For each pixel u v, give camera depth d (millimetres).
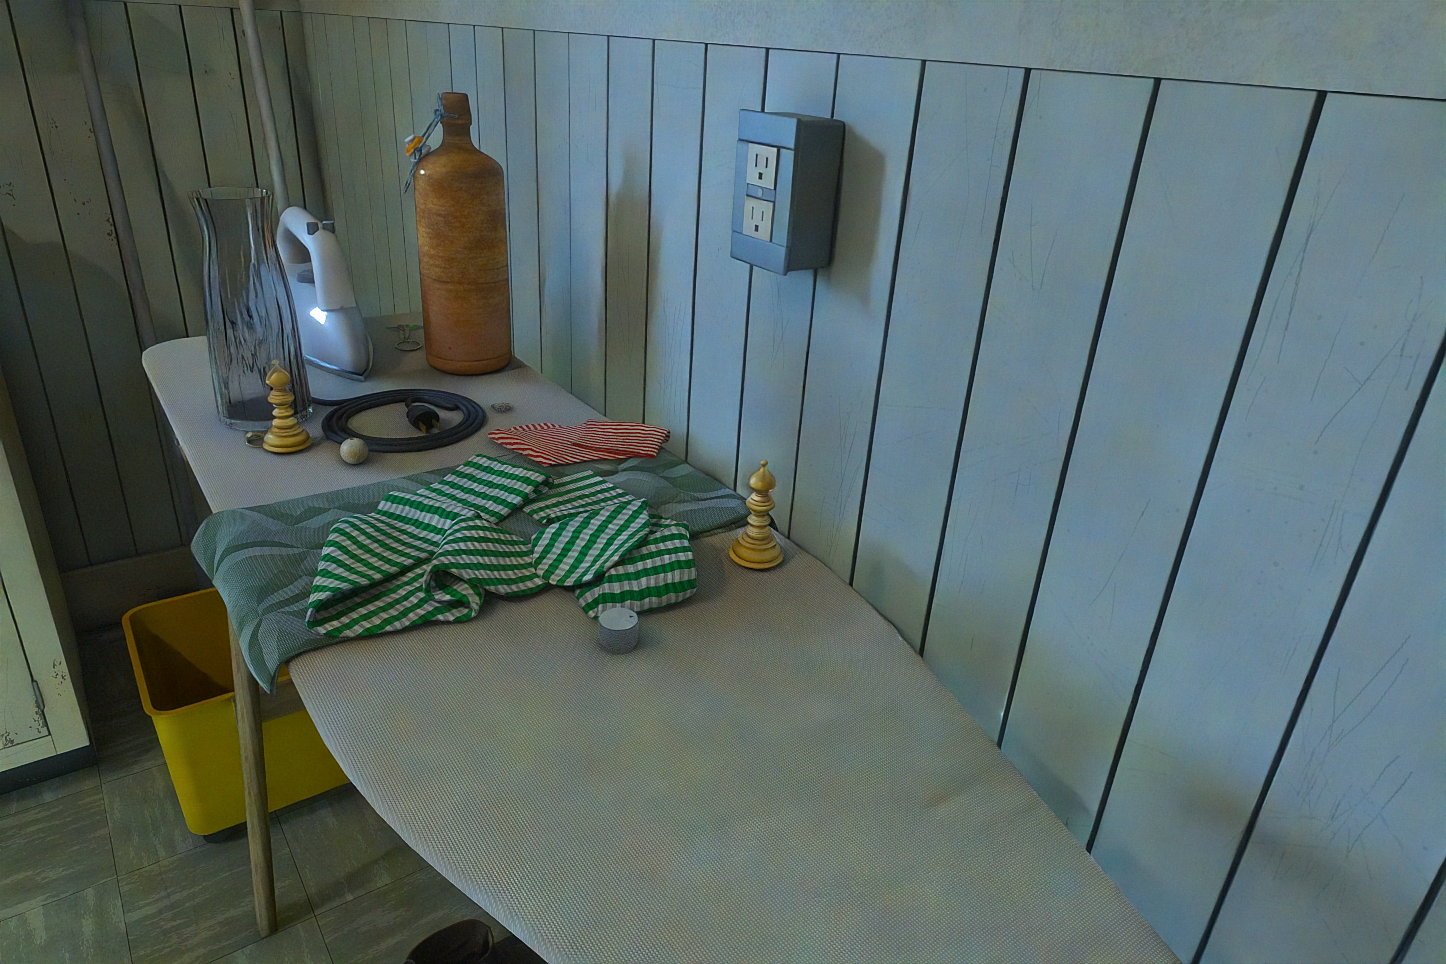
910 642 759
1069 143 557
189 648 1618
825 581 670
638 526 670
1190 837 588
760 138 706
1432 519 445
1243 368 503
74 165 1680
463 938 1191
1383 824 491
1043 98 565
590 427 884
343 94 1682
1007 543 657
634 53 907
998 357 631
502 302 999
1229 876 575
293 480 767
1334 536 483
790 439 834
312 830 1530
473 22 1183
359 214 1749
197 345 1053
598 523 677
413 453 826
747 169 723
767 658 583
